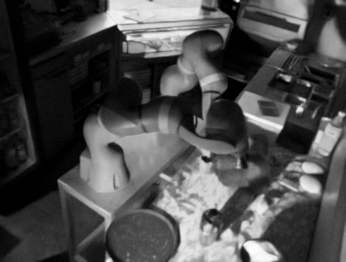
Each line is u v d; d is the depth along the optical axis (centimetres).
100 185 173.8
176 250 150.0
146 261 144.1
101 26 296.6
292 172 199.8
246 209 173.3
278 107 251.3
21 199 271.9
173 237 155.1
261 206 172.3
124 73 339.7
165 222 161.2
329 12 322.5
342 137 207.9
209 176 189.5
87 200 170.9
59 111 286.0
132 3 693.2
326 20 329.0
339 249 124.7
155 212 164.1
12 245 239.4
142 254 146.5
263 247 145.1
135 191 178.3
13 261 230.3
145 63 336.6
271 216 171.4
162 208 167.9
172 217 164.1
